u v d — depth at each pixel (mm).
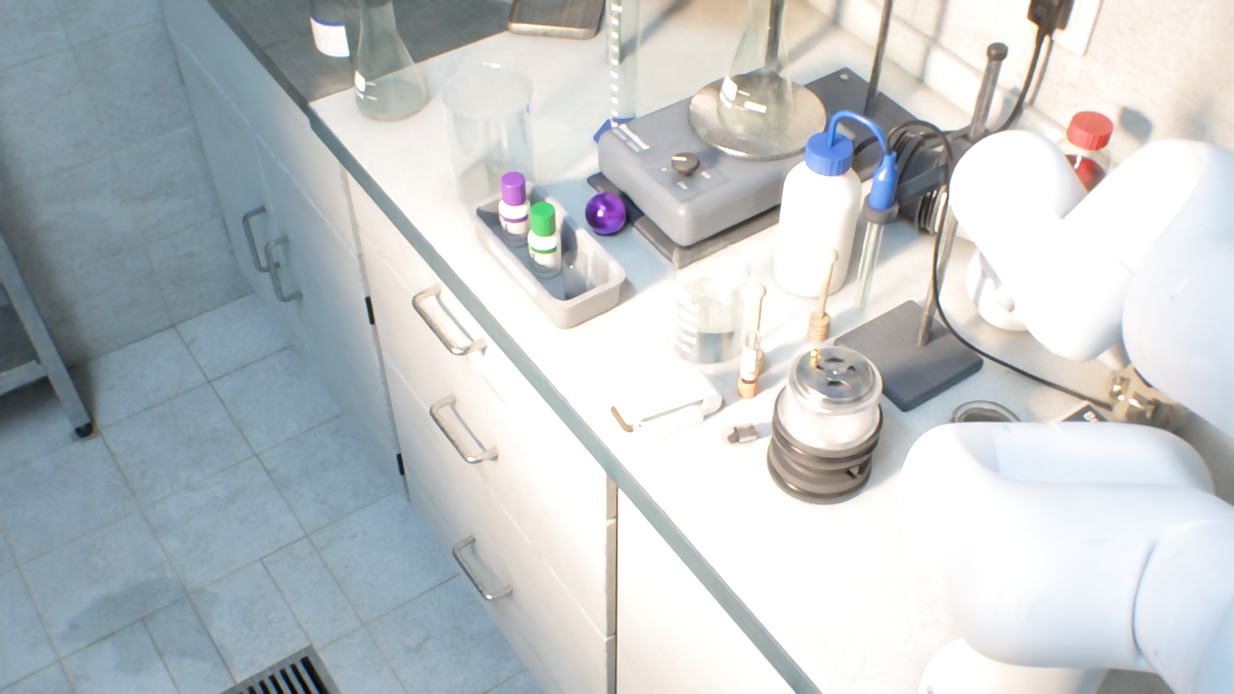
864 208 1004
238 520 2152
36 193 2113
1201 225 638
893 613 1022
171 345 2420
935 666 978
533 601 1668
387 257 1550
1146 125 1274
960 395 1176
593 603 1450
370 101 1433
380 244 1552
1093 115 1237
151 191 2237
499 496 1588
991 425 754
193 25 1888
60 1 1935
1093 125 1227
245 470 2222
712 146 1302
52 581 2069
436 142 1423
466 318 1393
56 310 2280
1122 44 1257
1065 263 753
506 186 1249
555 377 1190
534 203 1321
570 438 1277
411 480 1969
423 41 1554
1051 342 768
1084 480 720
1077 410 1084
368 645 1994
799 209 1186
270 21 1582
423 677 1957
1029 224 784
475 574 1879
